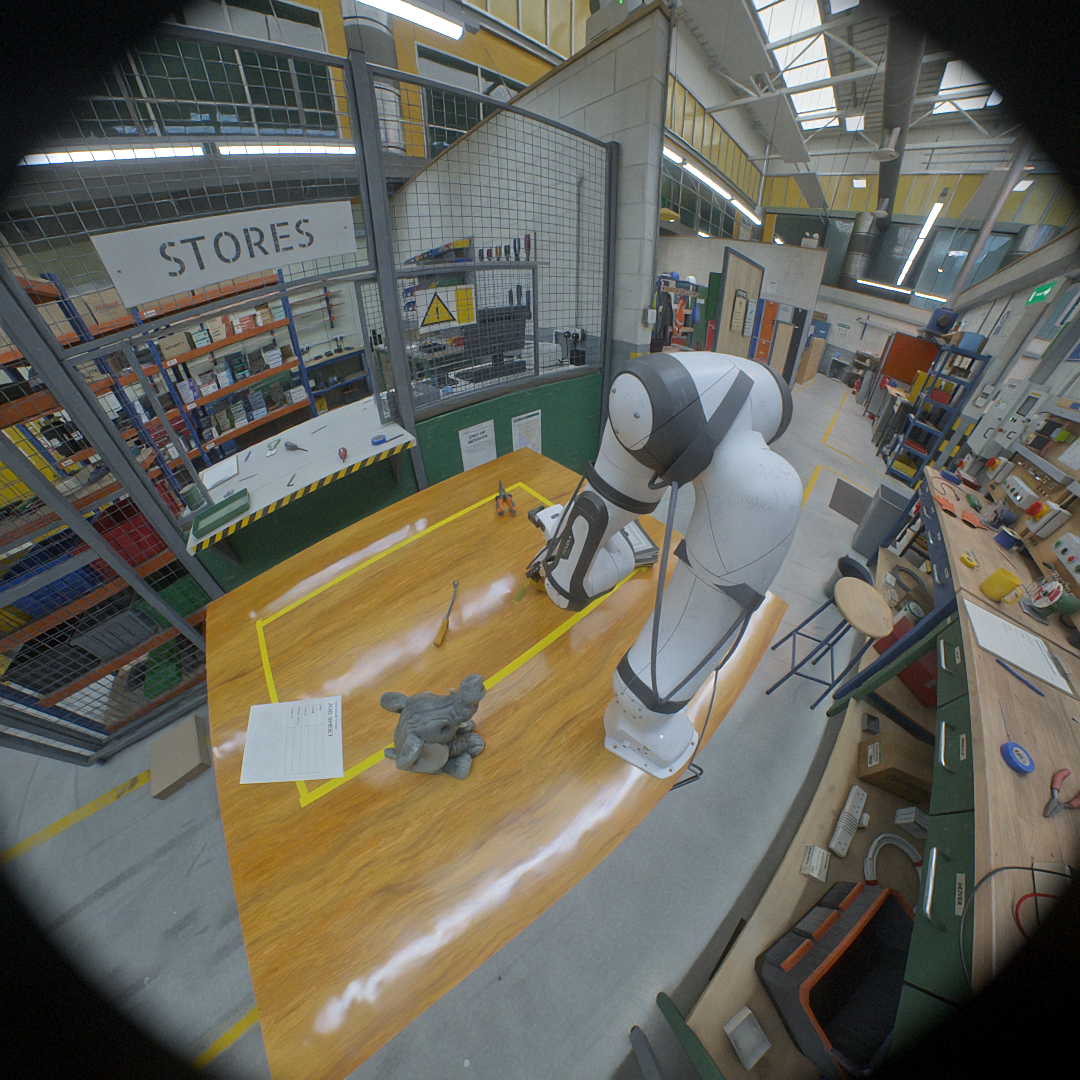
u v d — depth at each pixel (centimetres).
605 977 55.6
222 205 193.6
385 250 92.5
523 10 210.1
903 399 287.1
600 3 70.5
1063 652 39.8
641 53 75.5
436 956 30.5
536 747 62.8
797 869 60.7
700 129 489.9
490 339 174.0
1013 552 72.0
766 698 129.2
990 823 23.4
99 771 79.1
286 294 82.5
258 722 59.9
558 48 262.5
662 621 37.4
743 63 208.4
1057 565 51.8
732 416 23.7
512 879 41.6
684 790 103.8
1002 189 167.2
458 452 171.8
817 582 180.9
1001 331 159.4
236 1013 38.3
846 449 353.2
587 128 115.3
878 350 653.6
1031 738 29.6
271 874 36.0
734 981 42.5
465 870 42.6
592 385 209.6
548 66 275.0
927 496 122.4
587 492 46.5
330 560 104.9
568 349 228.7
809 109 443.3
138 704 90.7
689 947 59.5
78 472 68.0
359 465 118.1
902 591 141.5
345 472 115.4
